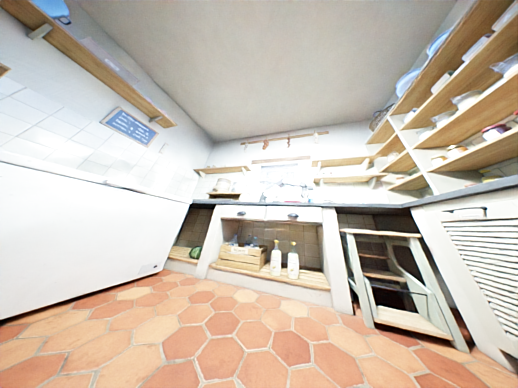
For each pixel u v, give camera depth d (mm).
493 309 478
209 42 1241
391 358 469
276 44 1221
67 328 494
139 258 883
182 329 527
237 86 1619
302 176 1722
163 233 1044
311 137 2073
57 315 551
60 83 978
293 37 1169
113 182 745
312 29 1114
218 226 1198
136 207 876
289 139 2051
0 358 379
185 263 1121
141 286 832
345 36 1140
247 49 1271
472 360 486
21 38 843
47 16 810
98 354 410
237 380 370
